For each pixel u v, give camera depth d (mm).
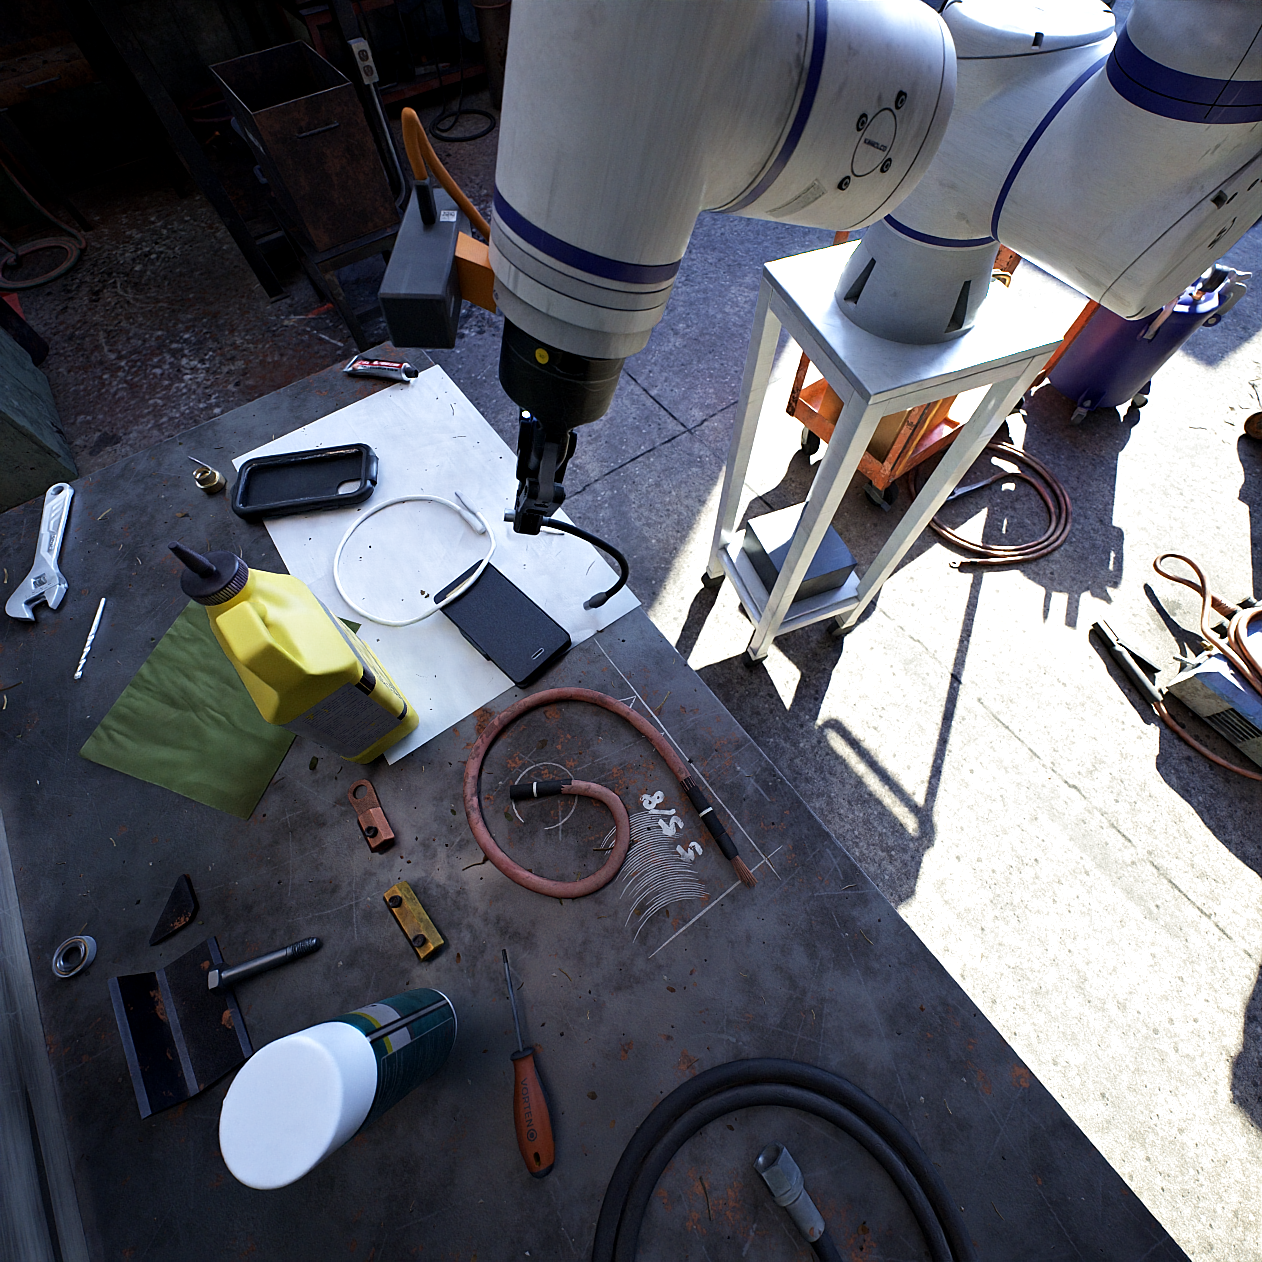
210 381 2063
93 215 2628
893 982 437
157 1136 404
